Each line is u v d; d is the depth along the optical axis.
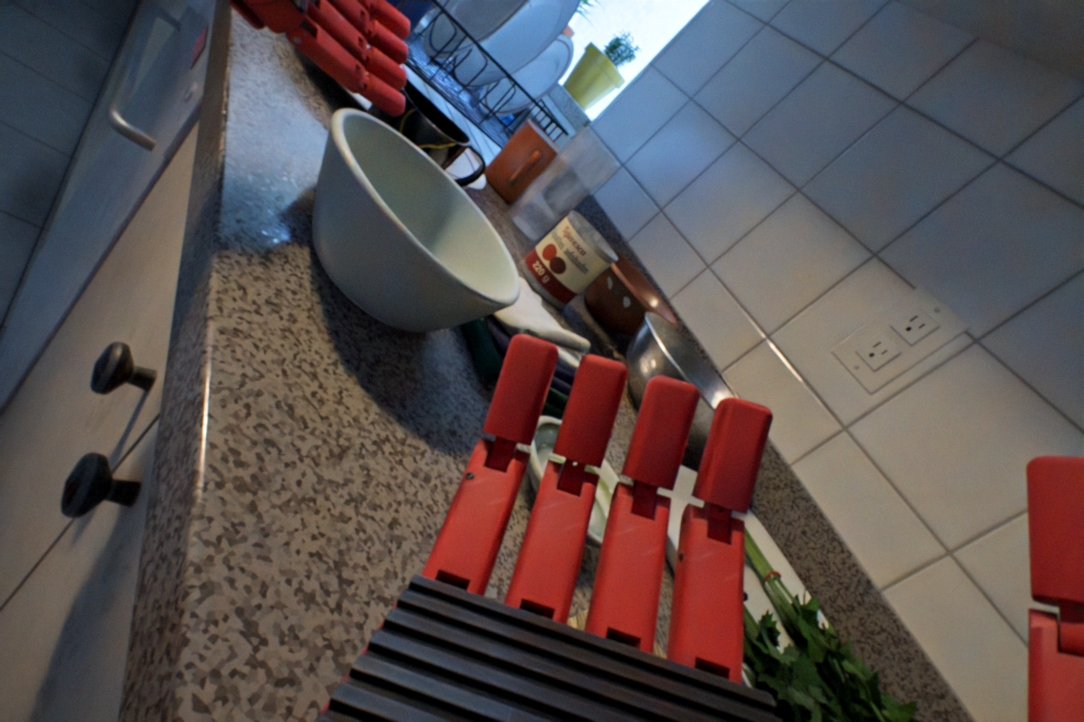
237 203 0.330
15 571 0.408
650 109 1.055
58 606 0.319
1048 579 0.116
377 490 0.261
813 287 0.738
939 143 0.700
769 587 0.558
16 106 1.611
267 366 0.262
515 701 0.094
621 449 0.521
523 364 0.164
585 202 1.054
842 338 0.693
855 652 0.564
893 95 0.760
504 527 0.149
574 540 0.147
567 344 0.512
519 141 0.811
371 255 0.313
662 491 0.513
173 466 0.218
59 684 0.277
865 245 0.714
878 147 0.748
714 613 0.140
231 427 0.225
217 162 0.350
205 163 0.371
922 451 0.601
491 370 0.405
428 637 0.103
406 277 0.315
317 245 0.342
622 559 0.146
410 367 0.350
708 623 0.138
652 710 0.099
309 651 0.189
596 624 0.135
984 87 0.689
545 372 0.164
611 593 0.139
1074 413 0.535
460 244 0.429
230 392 0.236
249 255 0.306
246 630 0.179
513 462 0.160
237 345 0.256
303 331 0.297
